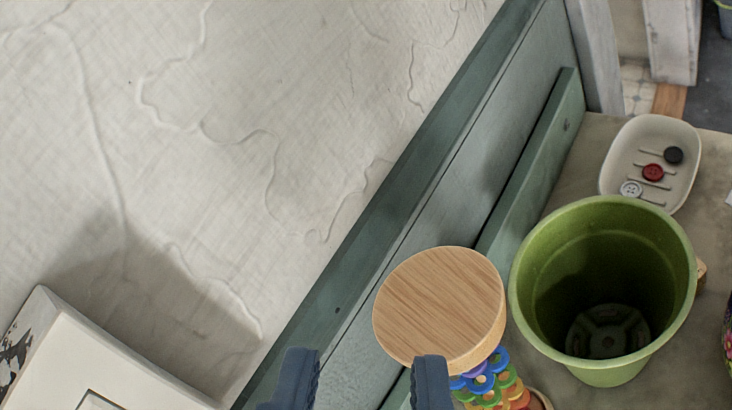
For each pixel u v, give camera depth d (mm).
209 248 215
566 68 478
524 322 280
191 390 199
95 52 159
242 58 210
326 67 248
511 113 410
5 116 136
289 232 250
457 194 364
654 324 324
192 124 198
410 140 311
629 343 338
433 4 304
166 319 202
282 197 242
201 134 202
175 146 193
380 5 268
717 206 373
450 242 369
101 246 175
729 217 361
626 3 1618
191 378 216
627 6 1626
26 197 148
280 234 245
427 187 324
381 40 274
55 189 156
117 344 168
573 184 461
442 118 324
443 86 328
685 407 289
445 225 359
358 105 270
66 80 152
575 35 495
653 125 441
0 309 143
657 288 309
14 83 136
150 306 196
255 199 230
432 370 161
